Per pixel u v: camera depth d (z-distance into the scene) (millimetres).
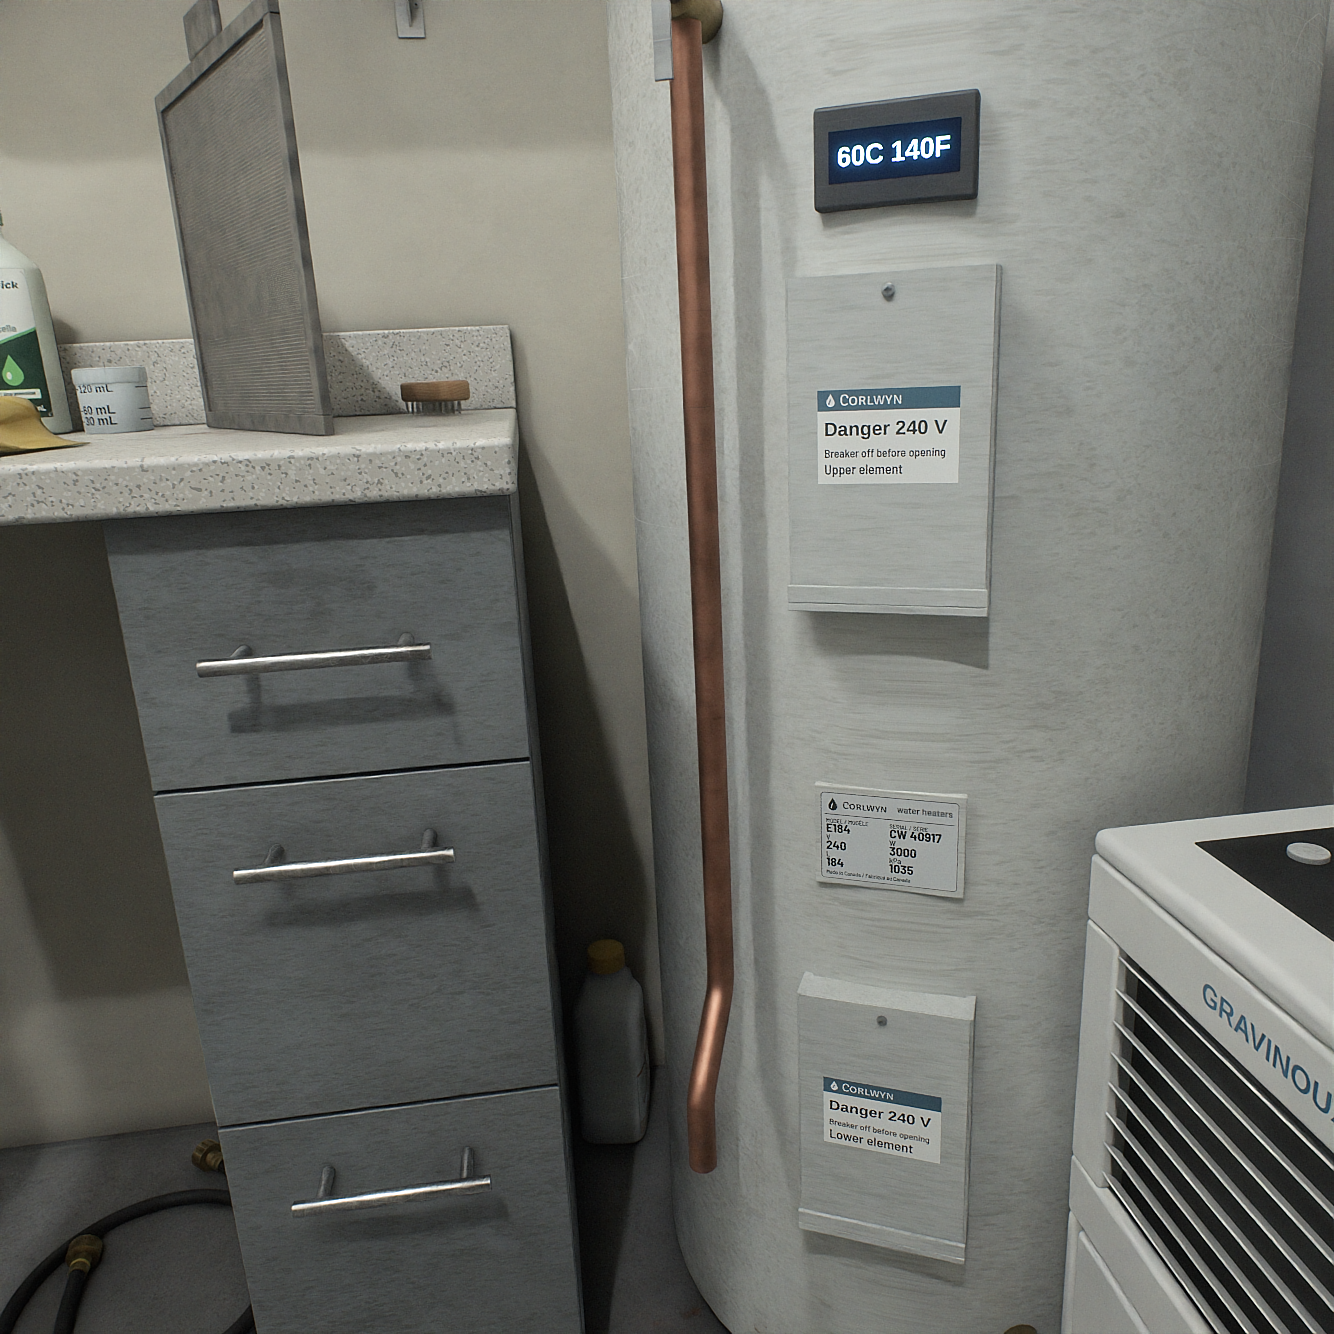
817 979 833
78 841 1283
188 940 783
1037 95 634
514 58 1125
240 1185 843
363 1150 850
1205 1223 696
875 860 788
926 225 662
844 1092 825
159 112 980
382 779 771
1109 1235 755
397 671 752
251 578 721
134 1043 1362
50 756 1252
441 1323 905
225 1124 827
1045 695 736
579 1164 1300
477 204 1157
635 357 866
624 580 1290
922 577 697
